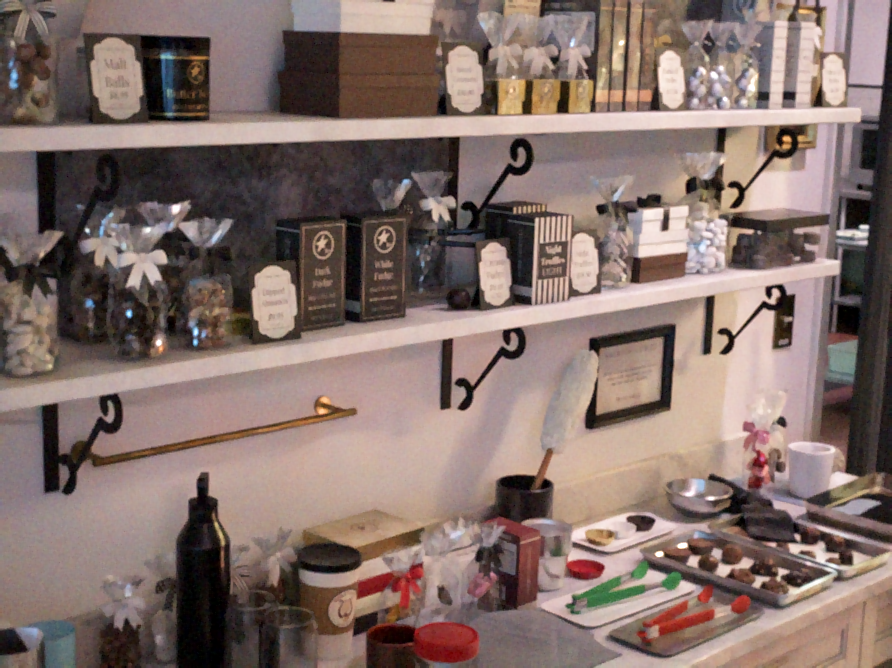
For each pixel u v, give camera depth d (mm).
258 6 2105
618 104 2403
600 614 2313
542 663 2120
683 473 2975
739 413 3120
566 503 2731
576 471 2772
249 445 2220
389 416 2413
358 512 2399
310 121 1925
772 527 2712
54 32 1840
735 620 2308
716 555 2597
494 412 2587
